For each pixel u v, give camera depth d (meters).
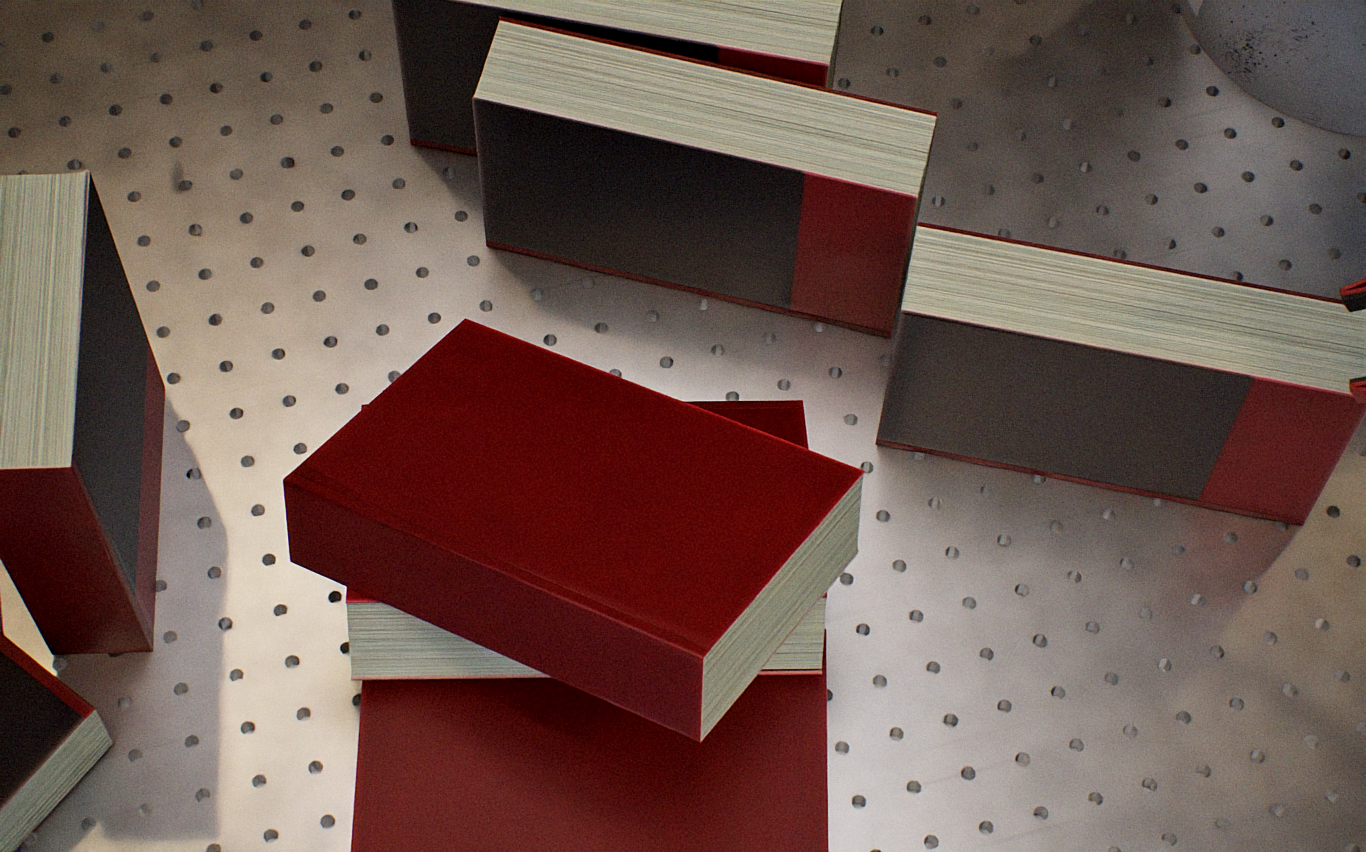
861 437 1.266
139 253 1.305
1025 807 1.189
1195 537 1.245
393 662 1.142
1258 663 1.219
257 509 1.253
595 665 1.066
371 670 1.145
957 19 1.368
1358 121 1.329
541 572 1.067
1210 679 1.215
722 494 1.106
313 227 1.312
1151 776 1.195
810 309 1.283
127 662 1.214
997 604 1.230
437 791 1.143
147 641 1.205
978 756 1.199
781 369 1.281
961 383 1.192
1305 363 1.139
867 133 1.187
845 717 1.206
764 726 1.156
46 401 1.051
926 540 1.244
